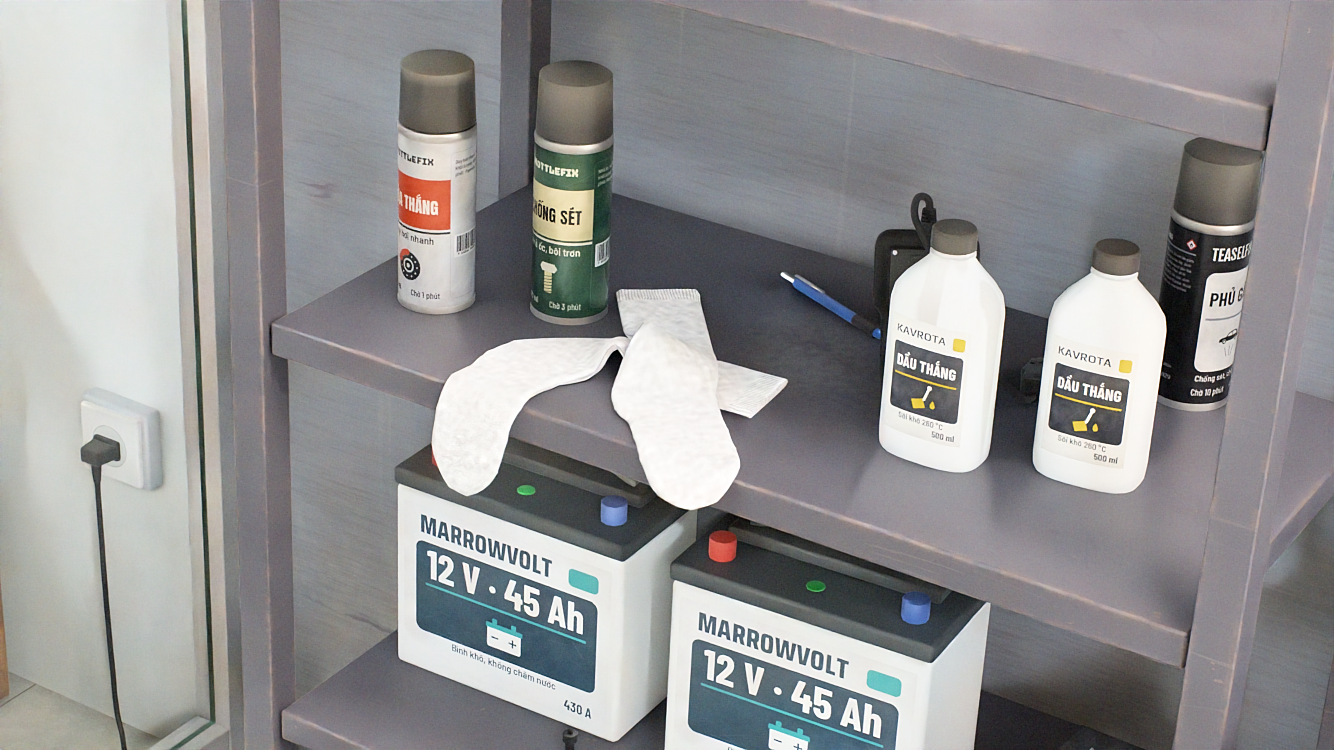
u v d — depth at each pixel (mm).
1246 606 1771
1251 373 1701
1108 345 1926
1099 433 1957
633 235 2363
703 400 2063
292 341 2173
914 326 1961
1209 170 2017
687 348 2093
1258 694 2318
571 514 2276
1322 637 2262
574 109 2113
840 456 2013
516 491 2307
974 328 1940
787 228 2408
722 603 2202
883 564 1927
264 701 2348
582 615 2286
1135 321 1917
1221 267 2046
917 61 1758
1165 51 1720
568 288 2182
